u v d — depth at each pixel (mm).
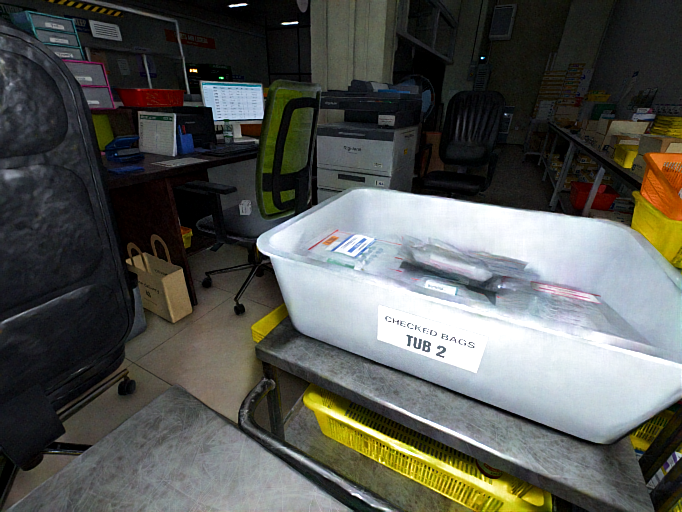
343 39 2584
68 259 554
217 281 1944
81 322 616
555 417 334
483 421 353
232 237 1532
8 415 559
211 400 1186
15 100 423
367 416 634
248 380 1273
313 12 2609
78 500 243
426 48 5208
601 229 519
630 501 285
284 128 1285
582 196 2628
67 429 1072
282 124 1268
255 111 2270
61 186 506
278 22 9369
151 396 1196
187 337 1490
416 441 594
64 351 607
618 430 309
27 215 480
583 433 329
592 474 305
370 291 361
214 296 1798
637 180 1358
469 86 7300
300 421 626
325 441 591
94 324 641
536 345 299
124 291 682
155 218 1557
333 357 436
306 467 367
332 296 395
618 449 328
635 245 449
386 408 373
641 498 288
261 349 449
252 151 1850
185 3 7589
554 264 565
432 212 635
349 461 559
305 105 1318
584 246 537
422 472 502
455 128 2908
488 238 602
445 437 347
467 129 2859
